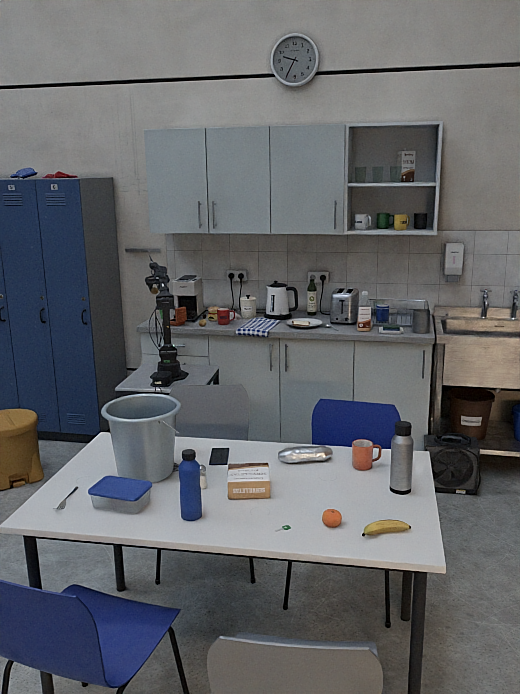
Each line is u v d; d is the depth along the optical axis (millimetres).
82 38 4346
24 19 4395
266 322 4140
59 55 4408
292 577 3067
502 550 3257
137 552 3286
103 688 2425
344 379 3956
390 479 2308
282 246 4412
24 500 3823
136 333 4821
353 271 4355
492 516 3574
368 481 2388
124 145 4473
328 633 2694
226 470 2492
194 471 2093
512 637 2656
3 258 4333
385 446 3003
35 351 4465
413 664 2033
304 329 3979
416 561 1900
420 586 1956
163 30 4222
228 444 2727
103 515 2179
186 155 4066
